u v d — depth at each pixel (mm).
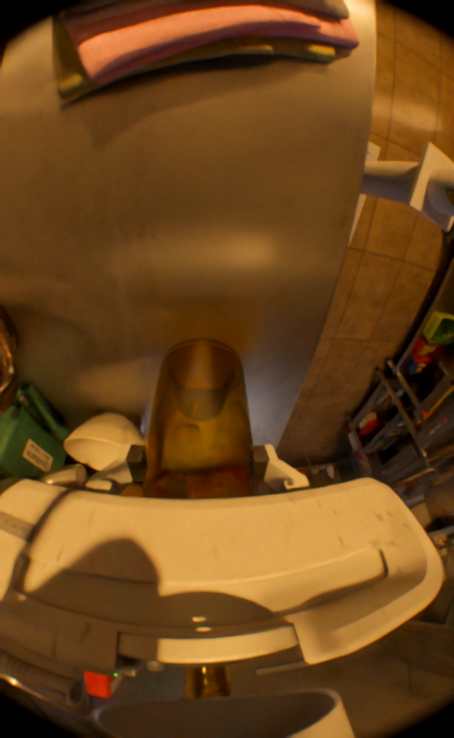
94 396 263
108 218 122
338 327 1291
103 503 74
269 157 103
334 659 940
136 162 98
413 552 52
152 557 58
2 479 190
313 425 2175
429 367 1394
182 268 159
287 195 123
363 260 971
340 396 1838
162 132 85
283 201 126
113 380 243
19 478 196
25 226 107
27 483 70
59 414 291
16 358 202
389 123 441
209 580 53
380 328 1307
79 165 89
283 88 65
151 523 71
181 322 195
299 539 69
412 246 883
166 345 213
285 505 85
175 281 167
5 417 221
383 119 434
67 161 84
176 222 133
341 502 85
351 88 58
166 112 75
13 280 136
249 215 133
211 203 126
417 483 1319
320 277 170
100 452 318
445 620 488
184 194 119
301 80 59
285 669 949
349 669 695
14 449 210
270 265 162
